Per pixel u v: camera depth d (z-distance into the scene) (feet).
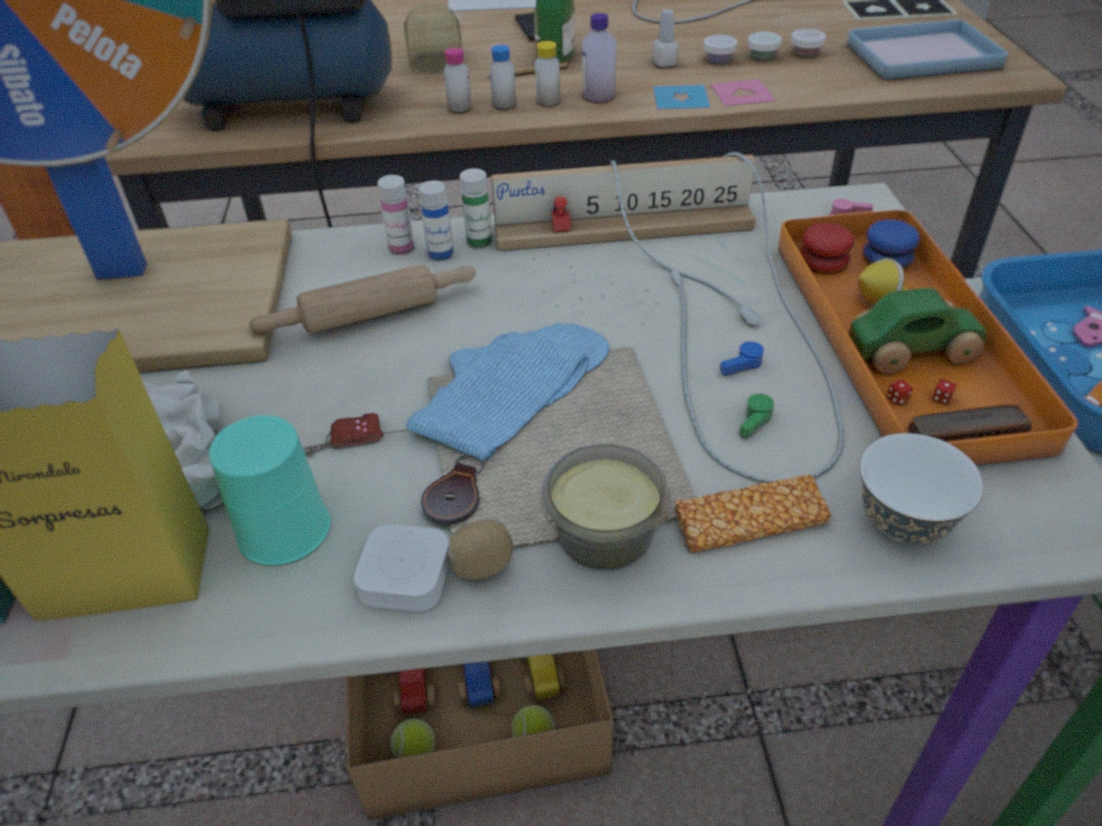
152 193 3.977
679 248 3.376
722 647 4.896
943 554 2.312
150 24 2.552
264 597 2.272
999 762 4.388
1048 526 2.369
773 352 2.919
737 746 4.486
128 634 2.203
